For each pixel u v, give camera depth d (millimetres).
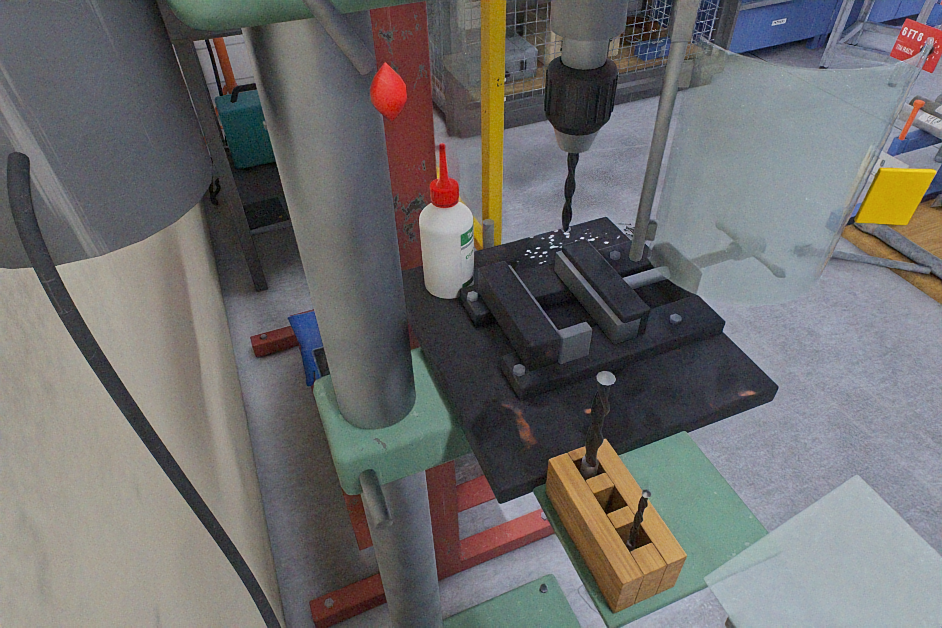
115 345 714
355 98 382
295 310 2150
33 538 408
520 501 1616
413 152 733
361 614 1424
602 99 463
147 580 595
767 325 2059
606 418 563
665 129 430
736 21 3149
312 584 1474
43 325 526
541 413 568
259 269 2166
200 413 1112
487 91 737
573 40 443
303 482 1668
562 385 585
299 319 1896
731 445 1729
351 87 376
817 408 1816
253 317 2129
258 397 1879
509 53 3039
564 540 494
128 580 548
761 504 1602
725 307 2124
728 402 574
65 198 317
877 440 1736
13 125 289
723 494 521
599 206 2568
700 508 512
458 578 1477
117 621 501
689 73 405
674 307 639
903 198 420
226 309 2160
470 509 1603
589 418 564
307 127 383
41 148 299
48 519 435
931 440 1734
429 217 624
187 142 364
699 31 3454
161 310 1038
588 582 471
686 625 1396
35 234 283
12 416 427
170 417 876
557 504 502
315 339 1835
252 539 1282
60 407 510
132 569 564
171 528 723
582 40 431
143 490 660
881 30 3514
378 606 1435
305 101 372
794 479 1652
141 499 645
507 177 2741
